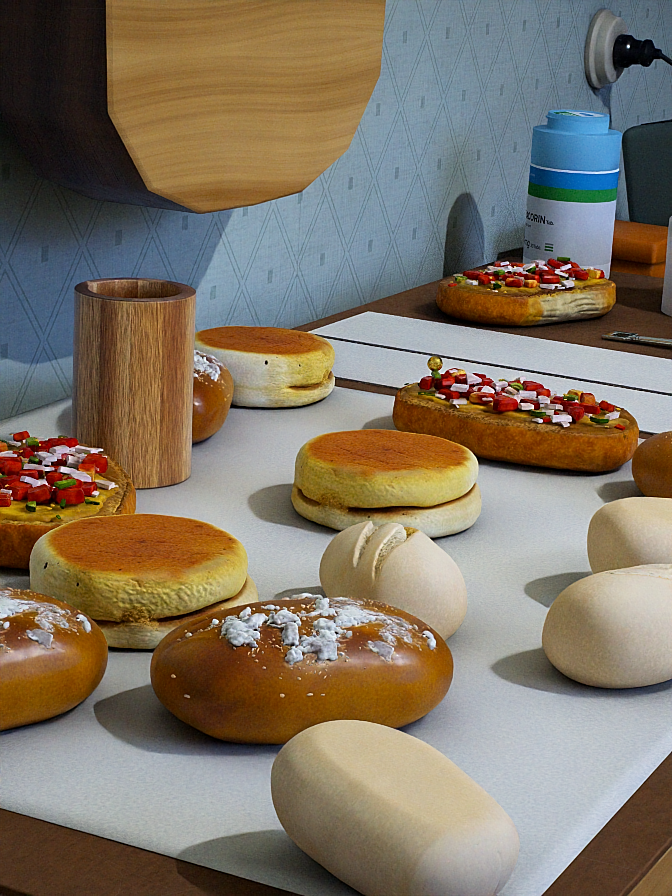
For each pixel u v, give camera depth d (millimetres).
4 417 1391
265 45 1364
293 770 734
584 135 1843
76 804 795
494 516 1183
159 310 1173
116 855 757
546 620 946
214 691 838
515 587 1066
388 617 888
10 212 1358
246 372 1378
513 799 820
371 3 1486
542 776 843
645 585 936
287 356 1386
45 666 851
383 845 698
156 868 749
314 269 1746
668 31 2423
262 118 1376
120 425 1187
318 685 846
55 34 1224
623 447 1272
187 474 1220
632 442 1281
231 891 735
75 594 949
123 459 1192
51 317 1419
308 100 1427
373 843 701
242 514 1162
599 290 1724
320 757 732
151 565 955
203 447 1291
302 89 1417
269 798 809
